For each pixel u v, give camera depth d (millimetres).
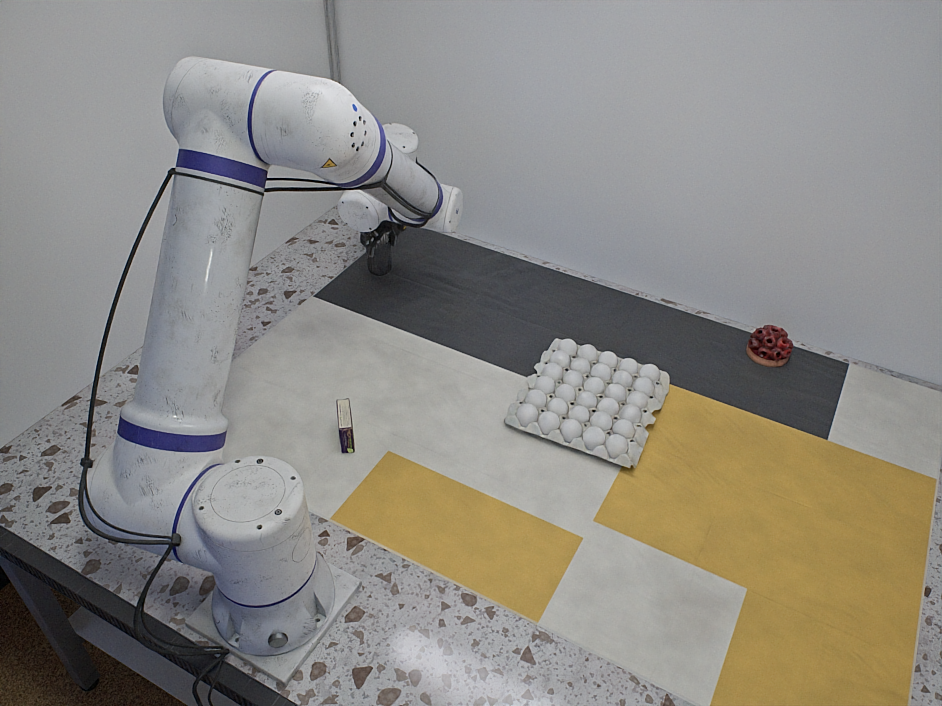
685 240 1898
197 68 1135
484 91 1934
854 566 1424
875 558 1438
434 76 1980
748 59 1595
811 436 1665
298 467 1568
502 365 1814
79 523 1457
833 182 1652
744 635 1316
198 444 1178
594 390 1686
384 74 2051
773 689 1247
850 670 1275
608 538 1456
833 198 1671
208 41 1709
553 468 1581
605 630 1316
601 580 1388
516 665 1267
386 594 1358
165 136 1692
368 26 1991
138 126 1622
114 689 2022
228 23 1742
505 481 1553
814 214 1710
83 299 1645
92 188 1574
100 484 1179
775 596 1373
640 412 1631
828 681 1260
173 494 1156
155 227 1751
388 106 2103
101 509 1176
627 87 1751
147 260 1763
